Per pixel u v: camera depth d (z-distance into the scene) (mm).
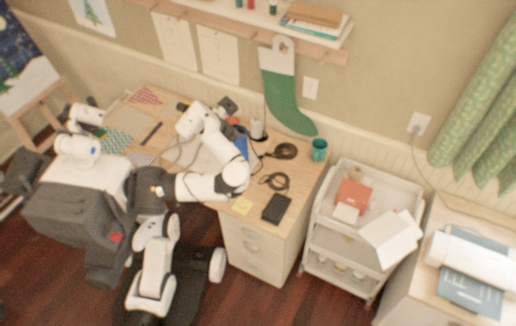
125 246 1390
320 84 1598
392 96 1471
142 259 2120
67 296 2170
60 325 2073
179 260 2101
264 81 1665
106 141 1903
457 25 1163
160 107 2056
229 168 1125
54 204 1078
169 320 1925
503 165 1287
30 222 1093
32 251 2343
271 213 1583
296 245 2053
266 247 1768
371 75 1445
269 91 1699
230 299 2157
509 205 1605
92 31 2089
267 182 1741
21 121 2701
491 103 1233
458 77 1286
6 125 2731
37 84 2242
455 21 1157
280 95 1680
